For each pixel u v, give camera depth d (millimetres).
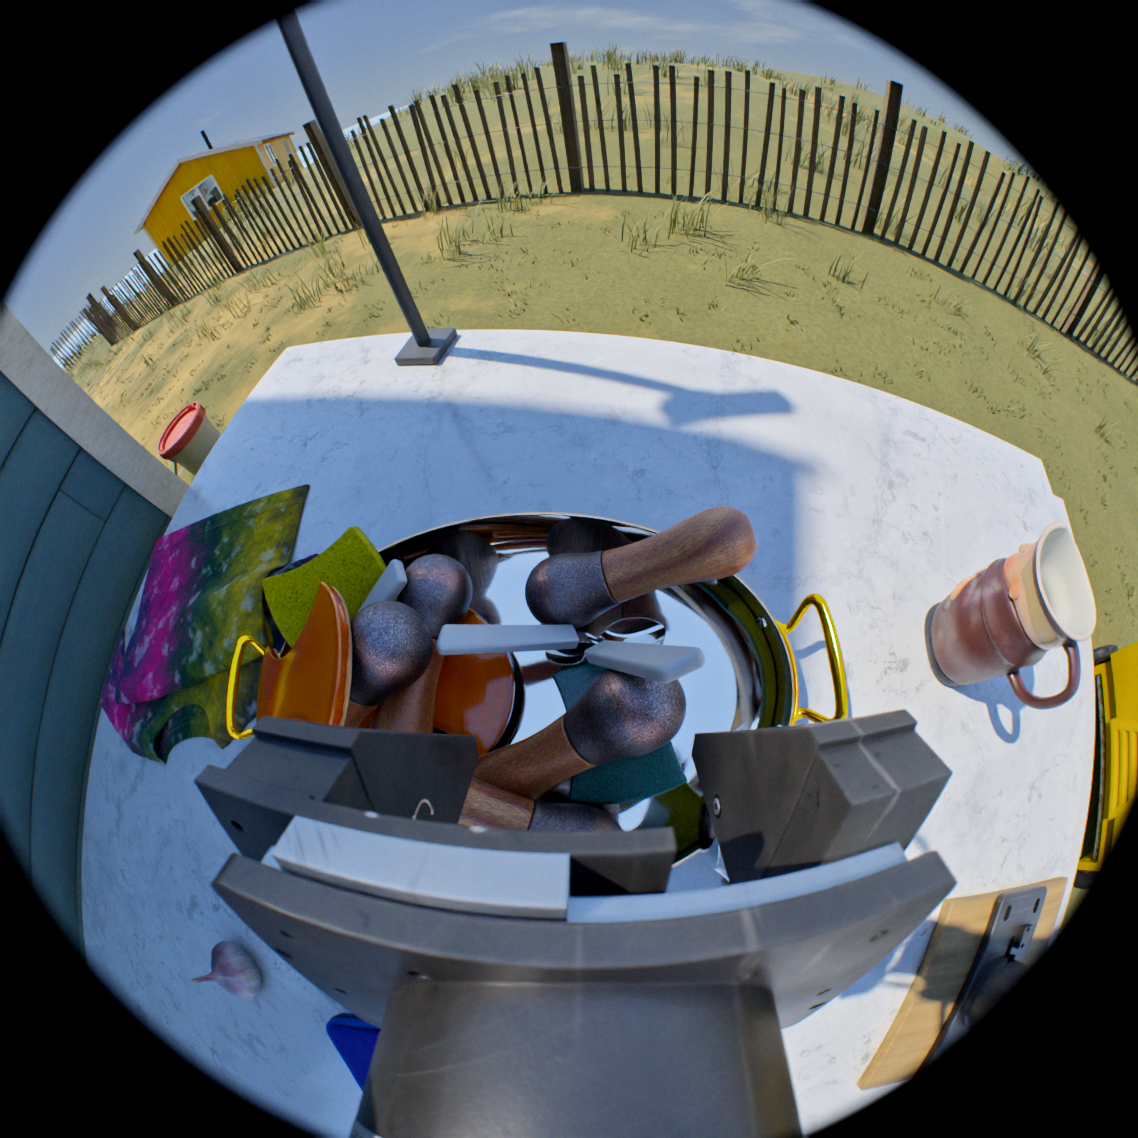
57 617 382
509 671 271
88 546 441
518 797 202
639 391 385
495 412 398
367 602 262
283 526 377
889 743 60
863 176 1365
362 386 456
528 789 215
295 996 187
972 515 283
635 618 291
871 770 55
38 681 332
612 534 294
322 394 466
